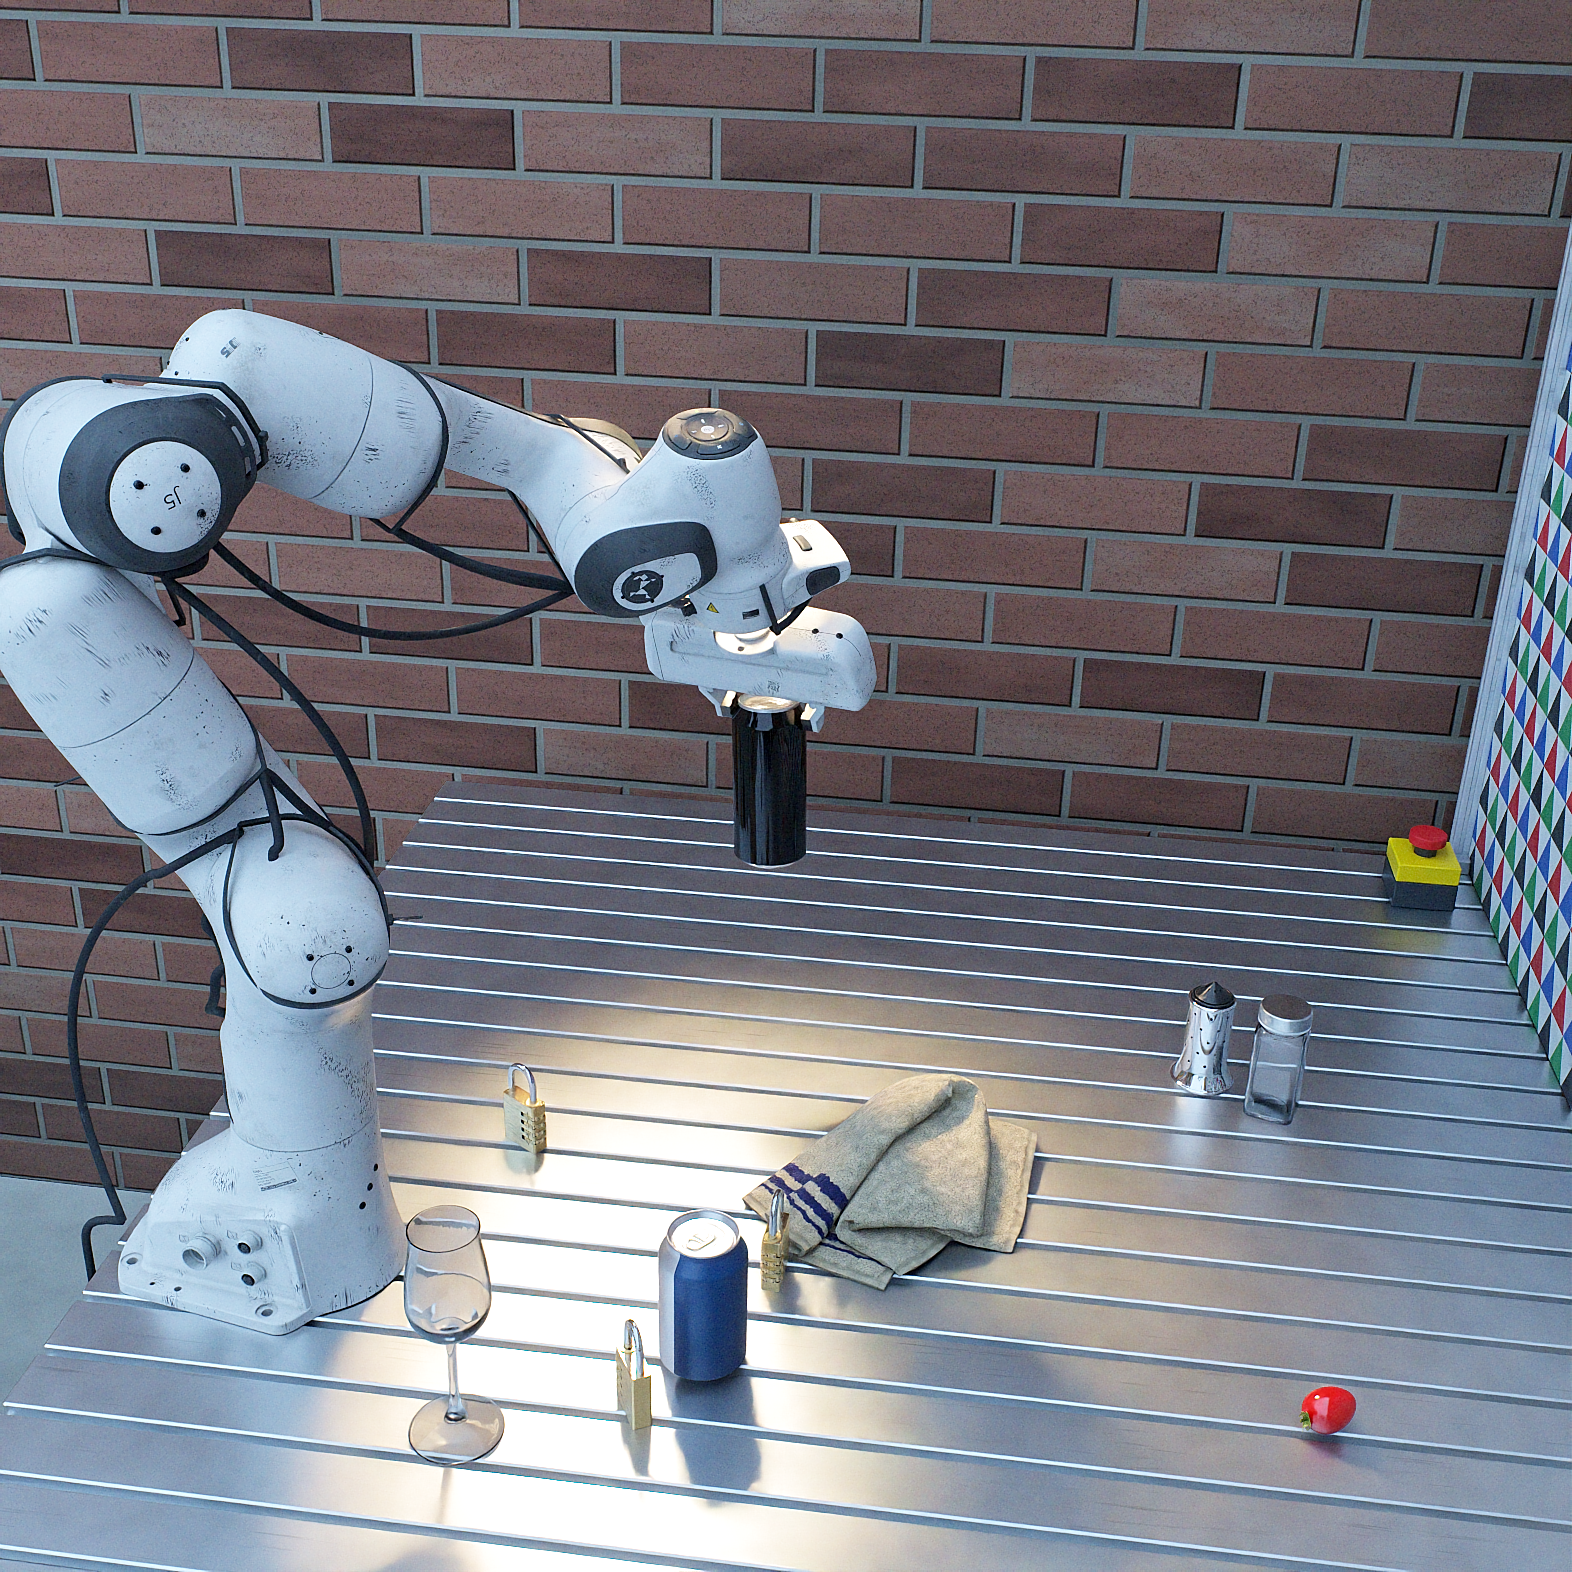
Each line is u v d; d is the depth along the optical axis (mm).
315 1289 1410
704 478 1377
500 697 2361
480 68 2044
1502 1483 1296
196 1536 1225
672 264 2103
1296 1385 1378
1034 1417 1342
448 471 2244
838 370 2127
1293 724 2228
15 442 1172
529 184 2089
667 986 1868
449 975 1877
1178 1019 1836
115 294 2210
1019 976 1904
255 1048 1331
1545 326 2000
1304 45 1919
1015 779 2309
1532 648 1952
